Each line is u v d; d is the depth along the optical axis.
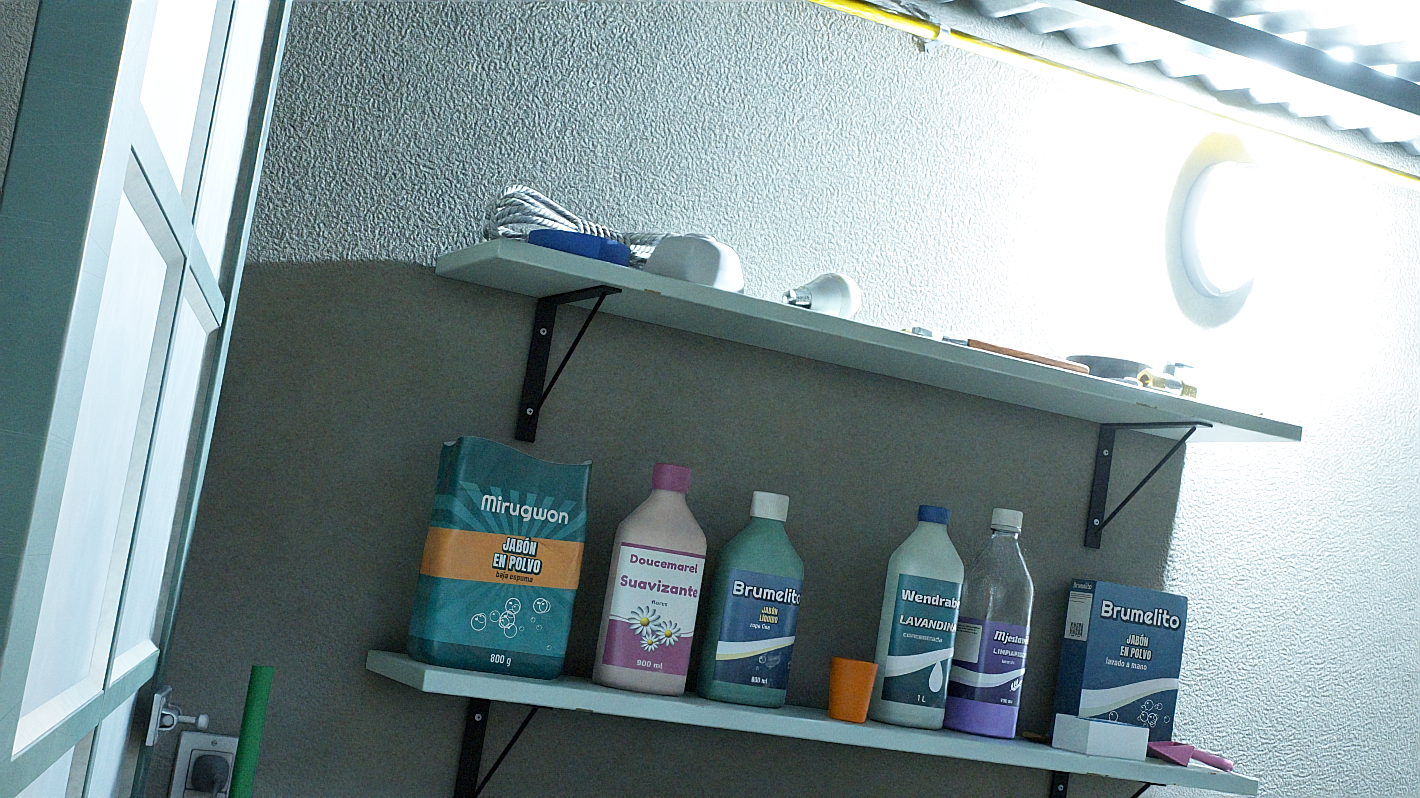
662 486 2.106
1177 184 2.602
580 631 2.203
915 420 2.409
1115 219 2.555
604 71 2.235
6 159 1.944
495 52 2.177
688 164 2.280
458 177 2.154
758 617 2.153
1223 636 2.616
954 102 2.448
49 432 0.716
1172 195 2.598
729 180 2.303
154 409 1.171
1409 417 2.776
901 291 2.405
